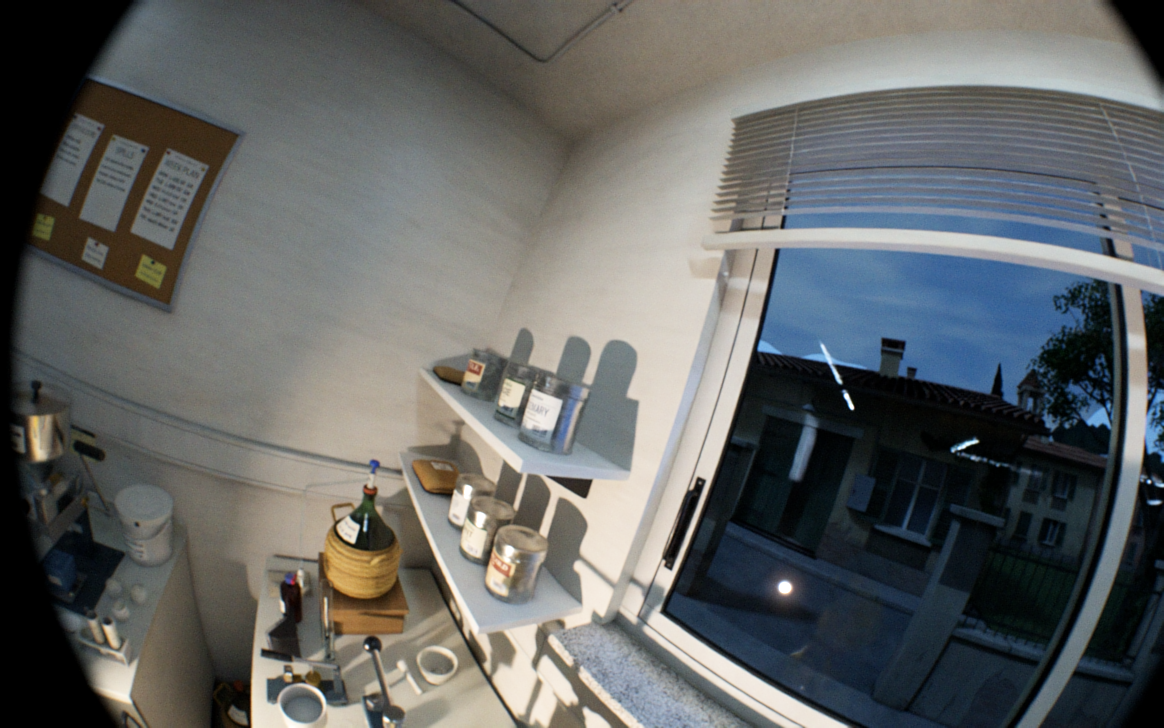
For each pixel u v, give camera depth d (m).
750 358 0.622
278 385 0.801
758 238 0.557
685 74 0.865
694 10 0.612
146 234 0.338
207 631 0.495
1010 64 0.225
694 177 0.783
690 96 0.903
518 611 0.563
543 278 1.172
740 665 0.449
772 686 0.397
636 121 1.083
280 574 0.712
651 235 0.833
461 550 0.684
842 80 0.526
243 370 0.701
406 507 1.155
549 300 1.094
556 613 0.602
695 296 0.685
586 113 1.189
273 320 0.760
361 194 0.883
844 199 0.461
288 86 0.558
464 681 0.745
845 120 0.475
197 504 0.566
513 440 0.594
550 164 1.367
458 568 0.624
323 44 0.574
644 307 0.779
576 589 0.684
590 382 0.838
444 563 0.619
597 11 0.683
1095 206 0.142
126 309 0.329
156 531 0.344
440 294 1.177
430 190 1.053
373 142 0.853
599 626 0.608
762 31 0.610
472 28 0.779
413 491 0.874
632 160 1.009
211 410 0.620
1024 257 0.241
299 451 0.873
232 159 0.513
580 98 1.104
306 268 0.811
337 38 0.598
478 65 0.973
